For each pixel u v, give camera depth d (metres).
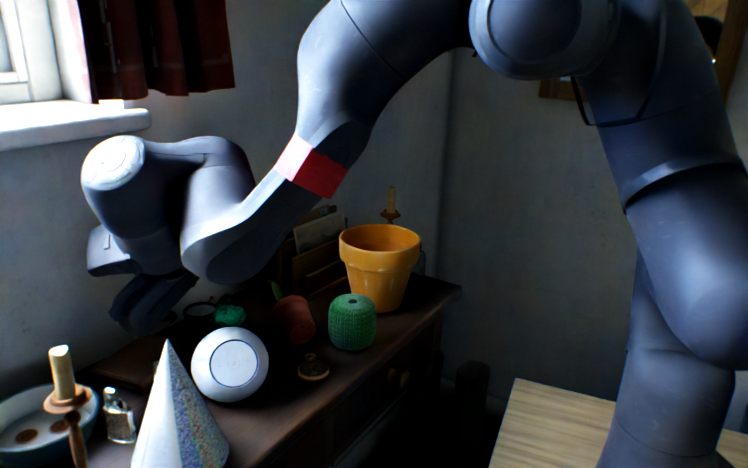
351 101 0.543
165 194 0.625
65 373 0.520
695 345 0.507
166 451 0.604
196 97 0.914
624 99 0.507
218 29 0.806
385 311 0.992
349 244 1.024
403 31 0.519
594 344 1.707
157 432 0.604
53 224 0.762
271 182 0.563
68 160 0.759
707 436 0.607
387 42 0.524
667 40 0.482
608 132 0.539
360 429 0.932
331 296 1.046
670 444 0.613
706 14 1.303
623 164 0.540
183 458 0.609
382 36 0.521
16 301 0.743
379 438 1.807
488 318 1.877
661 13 0.474
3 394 0.757
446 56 1.631
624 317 1.633
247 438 0.688
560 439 0.837
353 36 0.525
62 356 0.514
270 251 0.619
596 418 0.885
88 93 0.700
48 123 0.702
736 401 1.539
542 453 0.808
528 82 1.578
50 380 0.810
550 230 1.673
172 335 0.899
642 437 0.630
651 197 0.531
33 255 0.748
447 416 1.867
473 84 1.664
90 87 0.677
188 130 0.916
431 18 0.517
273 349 0.873
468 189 1.775
